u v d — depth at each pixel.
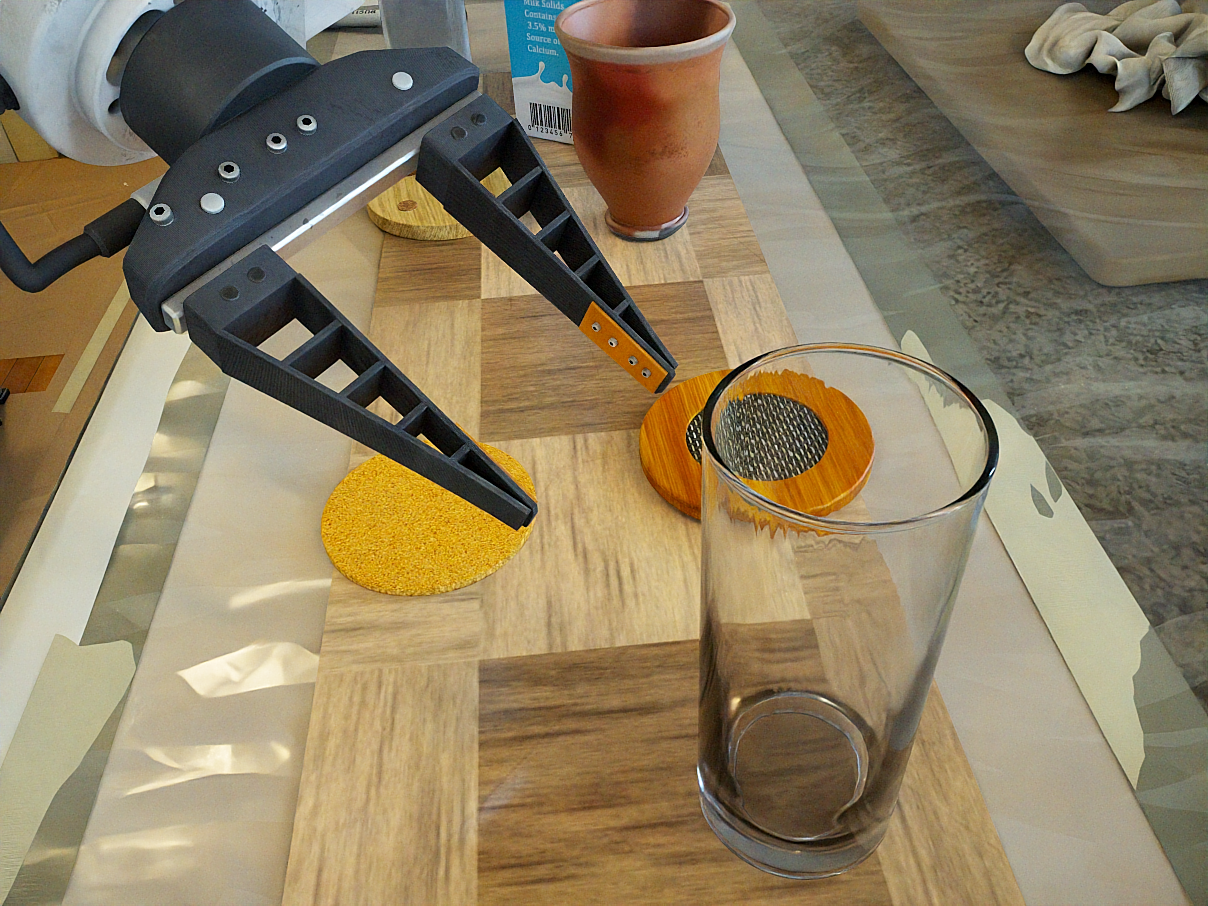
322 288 0.565
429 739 0.341
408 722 0.347
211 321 0.251
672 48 0.489
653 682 0.354
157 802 0.330
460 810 0.321
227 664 0.371
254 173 0.264
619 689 0.353
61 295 2.346
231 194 0.260
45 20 0.252
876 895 0.294
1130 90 0.647
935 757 0.327
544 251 0.287
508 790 0.326
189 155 0.261
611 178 0.546
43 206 2.695
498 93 0.759
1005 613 0.371
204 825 0.323
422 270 0.571
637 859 0.306
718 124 0.547
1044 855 0.302
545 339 0.514
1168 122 0.631
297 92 0.277
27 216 2.656
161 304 0.257
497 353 0.507
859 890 0.296
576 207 0.618
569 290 0.291
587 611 0.380
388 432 0.256
